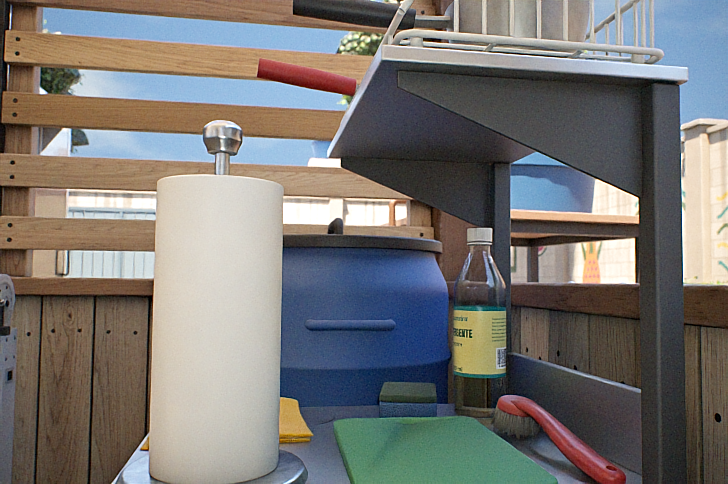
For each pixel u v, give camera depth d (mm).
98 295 1193
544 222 2517
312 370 833
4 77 1239
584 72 465
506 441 619
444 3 1347
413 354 882
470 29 517
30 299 1187
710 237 6904
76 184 1239
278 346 486
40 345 1192
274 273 478
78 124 1246
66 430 1185
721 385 523
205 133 491
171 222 456
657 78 475
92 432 1194
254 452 455
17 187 1242
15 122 1227
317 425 678
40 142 4214
